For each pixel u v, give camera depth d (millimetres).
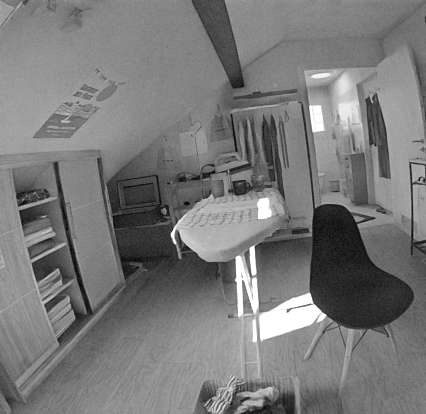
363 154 4856
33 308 1555
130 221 3481
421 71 2455
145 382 1467
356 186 4952
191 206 3612
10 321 1316
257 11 2122
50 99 1390
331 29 3024
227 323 2041
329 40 3321
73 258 2189
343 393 1165
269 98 3529
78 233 2169
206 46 2192
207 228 1102
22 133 1438
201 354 1709
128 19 1260
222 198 1766
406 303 1131
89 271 2238
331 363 1423
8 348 1220
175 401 1301
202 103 3629
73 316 2070
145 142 3539
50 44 1017
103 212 2594
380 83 3304
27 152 1661
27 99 1223
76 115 1755
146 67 1872
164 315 2261
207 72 2777
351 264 1489
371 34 3129
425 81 2433
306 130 3270
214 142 3686
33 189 2074
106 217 2627
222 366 1569
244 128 3619
